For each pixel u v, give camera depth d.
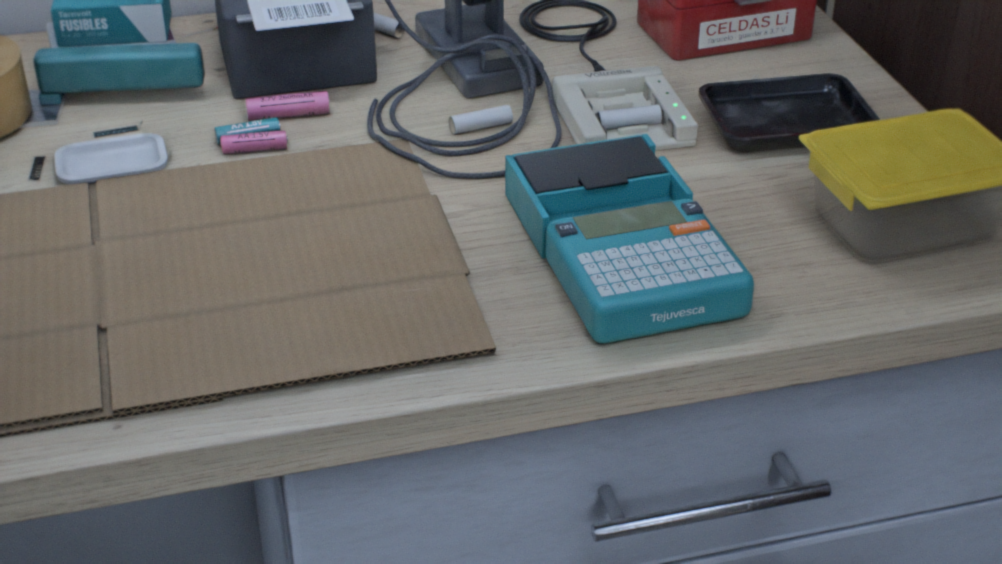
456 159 1.118
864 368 0.954
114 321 0.936
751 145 1.117
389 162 1.100
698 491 1.026
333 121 1.167
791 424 1.012
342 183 1.075
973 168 0.989
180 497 1.648
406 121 1.167
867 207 0.955
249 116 1.157
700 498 1.030
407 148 1.117
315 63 1.194
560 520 1.006
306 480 0.926
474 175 1.091
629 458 0.990
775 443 1.019
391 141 1.126
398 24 1.282
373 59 1.206
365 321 0.936
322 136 1.147
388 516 0.962
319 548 0.962
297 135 1.148
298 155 1.108
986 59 1.197
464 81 1.187
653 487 1.012
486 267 0.999
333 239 1.014
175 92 1.207
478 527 0.989
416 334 0.924
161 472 0.851
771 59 1.256
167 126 1.160
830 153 1.009
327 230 1.023
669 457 0.999
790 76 1.195
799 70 1.239
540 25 1.298
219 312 0.944
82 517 1.628
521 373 0.904
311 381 0.891
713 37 1.249
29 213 1.041
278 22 1.141
